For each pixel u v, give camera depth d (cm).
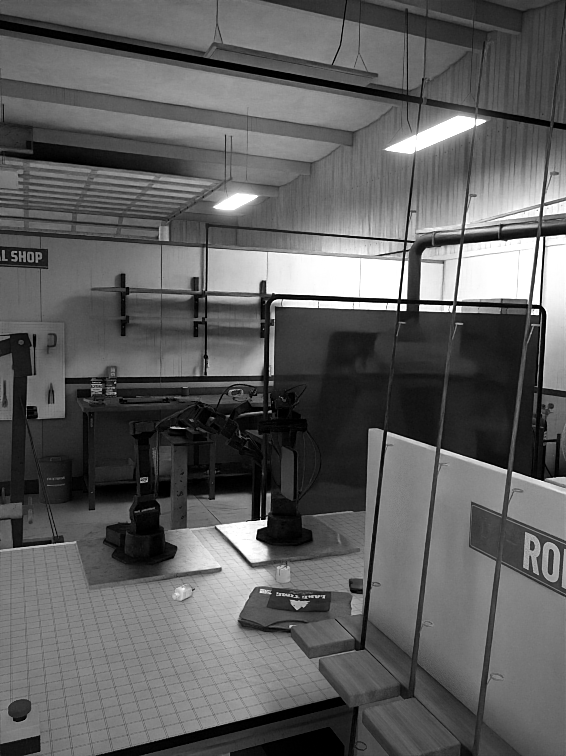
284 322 322.3
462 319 363.9
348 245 967.6
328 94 775.5
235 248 650.5
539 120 292.0
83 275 597.8
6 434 585.1
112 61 715.1
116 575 194.2
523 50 626.6
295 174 1132.3
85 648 153.7
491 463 381.4
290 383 326.4
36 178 963.1
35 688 136.8
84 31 661.0
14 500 378.4
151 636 160.3
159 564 203.7
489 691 78.6
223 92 793.6
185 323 638.8
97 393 599.9
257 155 1050.5
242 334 662.7
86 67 726.0
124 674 142.9
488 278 676.7
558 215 521.6
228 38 666.3
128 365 621.3
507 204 649.7
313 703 133.9
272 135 909.3
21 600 178.9
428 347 356.6
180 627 165.3
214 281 646.1
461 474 83.1
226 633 162.7
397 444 97.4
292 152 1016.8
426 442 362.2
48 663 146.7
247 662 149.1
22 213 1259.0
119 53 675.9
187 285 636.0
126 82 765.4
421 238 618.5
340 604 173.9
